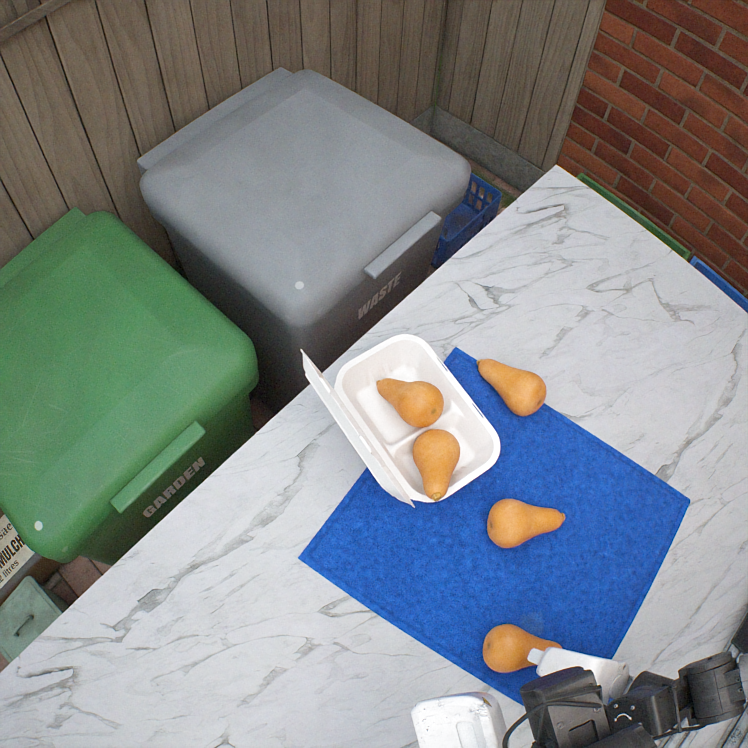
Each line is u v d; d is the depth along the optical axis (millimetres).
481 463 899
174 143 1185
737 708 519
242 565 871
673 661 801
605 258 1125
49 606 1399
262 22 1345
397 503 913
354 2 1528
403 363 1005
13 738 727
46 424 885
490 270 1104
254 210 1068
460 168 1142
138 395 912
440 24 1913
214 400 944
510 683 795
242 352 963
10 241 1193
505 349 1033
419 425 906
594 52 1599
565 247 1133
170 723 761
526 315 1064
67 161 1188
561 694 435
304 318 1028
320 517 905
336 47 1616
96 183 1300
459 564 873
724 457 950
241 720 770
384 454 895
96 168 1271
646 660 805
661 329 1059
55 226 1091
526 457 946
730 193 1581
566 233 1149
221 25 1256
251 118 1182
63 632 810
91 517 858
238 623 833
